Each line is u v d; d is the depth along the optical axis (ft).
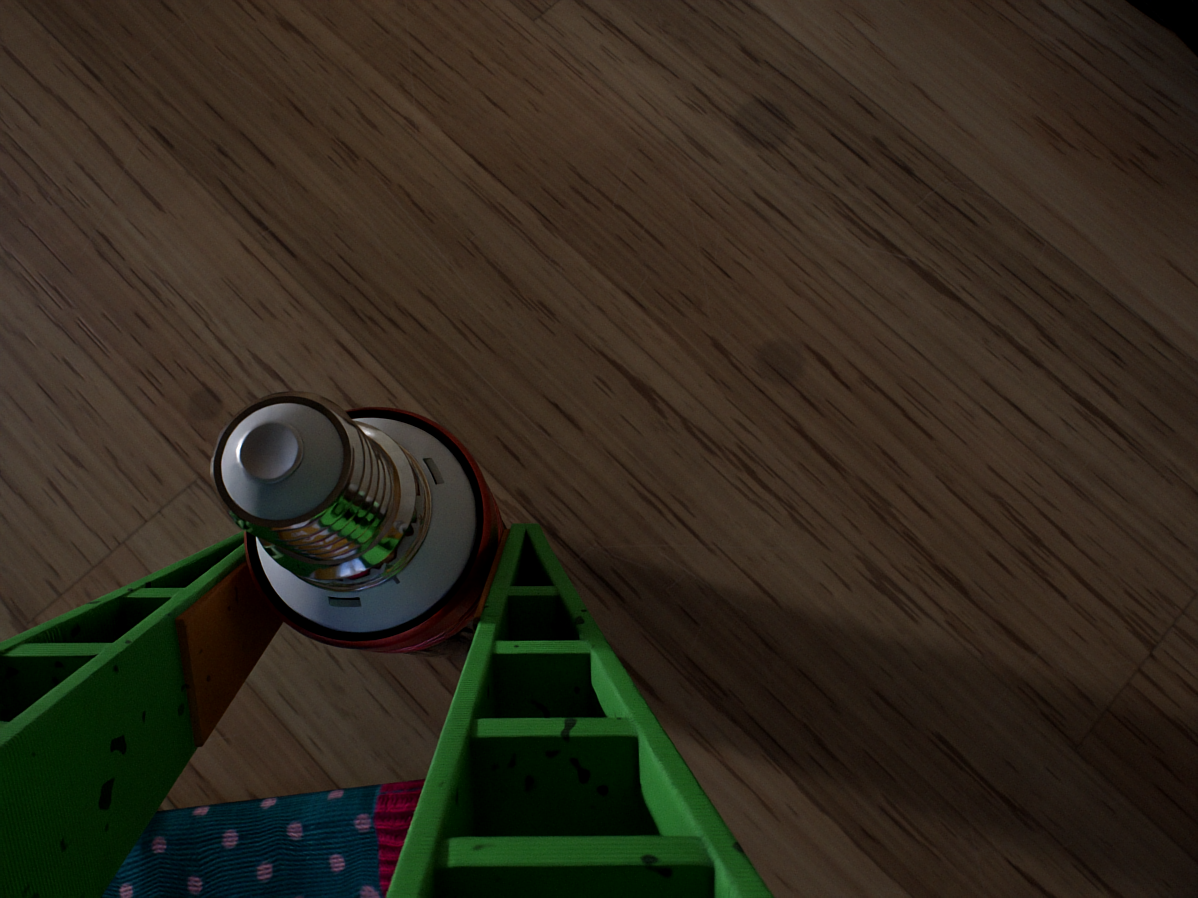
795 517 0.566
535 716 0.276
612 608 0.547
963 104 0.656
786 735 0.529
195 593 0.319
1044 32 0.676
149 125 0.632
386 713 0.527
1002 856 0.514
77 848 0.245
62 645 0.275
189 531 0.553
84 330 0.588
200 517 0.556
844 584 0.555
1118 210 0.635
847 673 0.540
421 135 0.636
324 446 0.242
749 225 0.624
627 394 0.586
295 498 0.238
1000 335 0.606
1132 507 0.575
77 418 0.571
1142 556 0.566
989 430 0.586
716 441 0.579
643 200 0.627
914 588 0.556
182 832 0.499
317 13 0.663
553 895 0.175
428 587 0.325
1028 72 0.666
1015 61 0.668
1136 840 0.519
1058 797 0.524
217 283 0.600
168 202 0.616
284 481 0.235
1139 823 0.521
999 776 0.526
